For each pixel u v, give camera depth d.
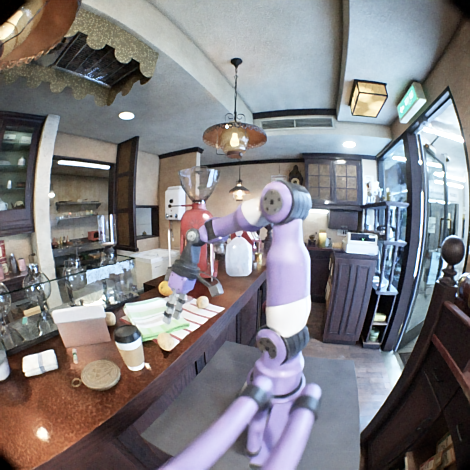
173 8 0.509
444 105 0.584
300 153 2.668
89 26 0.267
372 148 1.983
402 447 0.283
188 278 0.431
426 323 0.526
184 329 0.561
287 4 0.501
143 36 0.517
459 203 3.601
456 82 0.330
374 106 1.133
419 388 0.433
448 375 0.292
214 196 3.611
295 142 2.226
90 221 3.999
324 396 0.353
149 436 0.232
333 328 1.820
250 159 3.170
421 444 0.224
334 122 1.780
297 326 0.275
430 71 0.512
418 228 1.315
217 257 1.448
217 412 0.326
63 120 1.057
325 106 1.712
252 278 1.073
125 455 0.354
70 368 0.290
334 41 0.745
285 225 0.273
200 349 0.531
